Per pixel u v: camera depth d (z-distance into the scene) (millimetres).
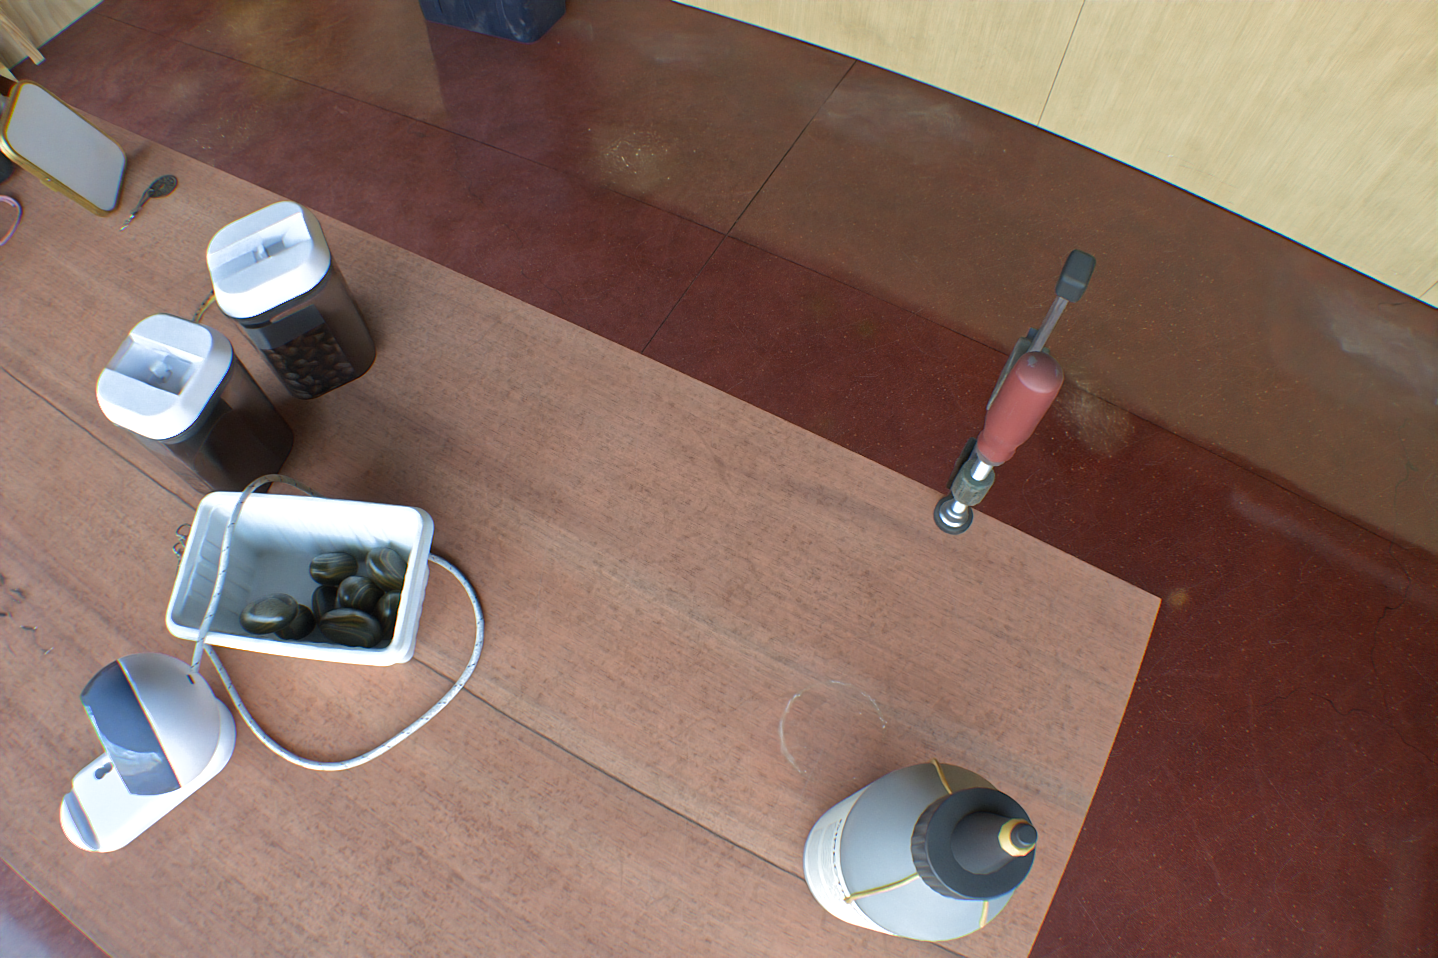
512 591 642
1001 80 2315
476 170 2299
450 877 548
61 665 608
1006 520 1824
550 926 534
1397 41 1659
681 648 622
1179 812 1536
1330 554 1776
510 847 558
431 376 728
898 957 524
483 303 762
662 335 2040
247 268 599
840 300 2086
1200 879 1476
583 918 537
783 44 2544
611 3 2653
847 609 635
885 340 2033
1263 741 1592
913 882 344
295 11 2702
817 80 2463
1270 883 1465
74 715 590
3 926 1423
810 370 1995
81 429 708
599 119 2385
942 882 310
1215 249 2183
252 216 623
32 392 727
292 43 2613
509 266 2140
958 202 2238
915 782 378
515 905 540
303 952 521
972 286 2109
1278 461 1886
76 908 526
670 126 2368
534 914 538
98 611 629
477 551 656
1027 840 268
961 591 640
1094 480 1866
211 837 554
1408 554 1773
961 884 309
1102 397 1964
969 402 1956
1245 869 1480
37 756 575
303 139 2384
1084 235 2193
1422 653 1665
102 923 523
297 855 551
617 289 2103
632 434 701
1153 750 1594
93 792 548
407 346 742
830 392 1968
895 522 666
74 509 671
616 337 2038
